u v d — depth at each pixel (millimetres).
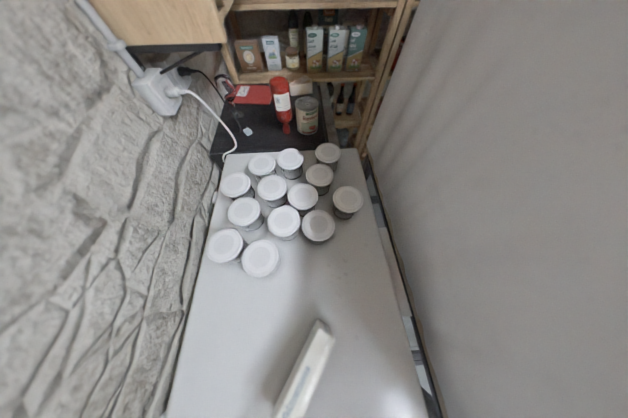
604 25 171
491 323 294
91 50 343
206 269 479
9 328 232
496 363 291
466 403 353
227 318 424
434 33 390
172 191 529
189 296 574
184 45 397
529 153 231
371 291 454
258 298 445
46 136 276
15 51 251
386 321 422
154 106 470
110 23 359
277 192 511
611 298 176
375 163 749
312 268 481
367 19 1065
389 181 631
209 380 370
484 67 285
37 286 258
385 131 651
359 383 369
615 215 171
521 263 248
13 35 250
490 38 272
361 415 346
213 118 799
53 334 271
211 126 777
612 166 169
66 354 284
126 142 400
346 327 416
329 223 462
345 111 1401
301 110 658
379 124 686
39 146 268
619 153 165
